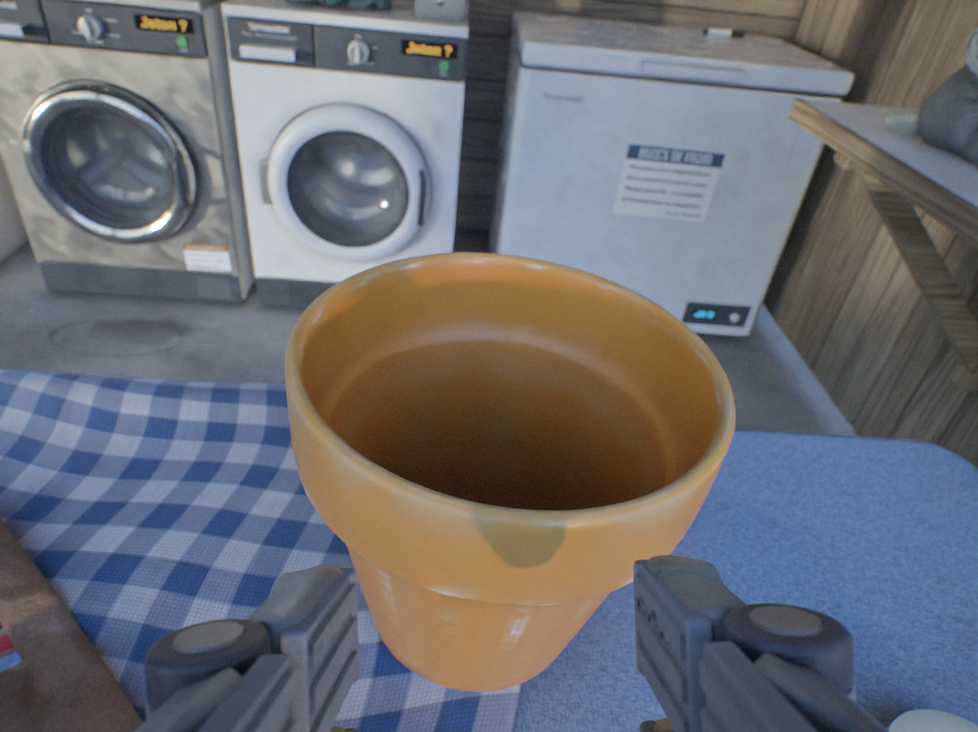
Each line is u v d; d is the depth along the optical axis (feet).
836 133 3.264
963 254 4.613
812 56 5.979
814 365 6.353
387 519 0.536
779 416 6.072
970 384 4.316
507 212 6.155
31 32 5.239
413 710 0.792
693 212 6.147
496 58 7.268
